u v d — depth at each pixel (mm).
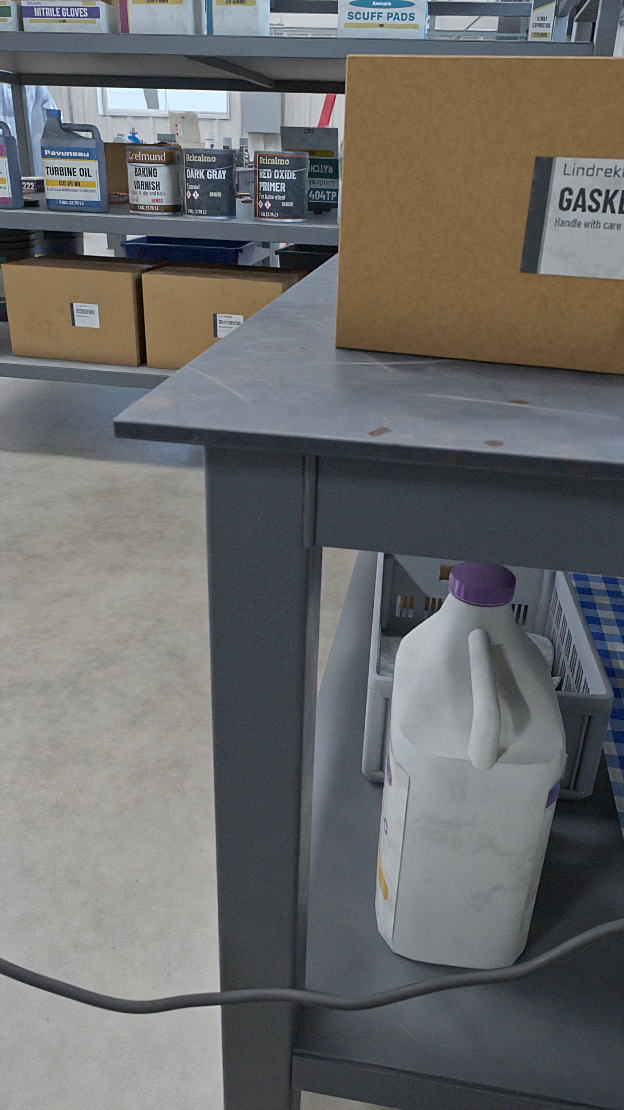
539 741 750
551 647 1286
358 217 605
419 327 626
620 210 555
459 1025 789
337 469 500
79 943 1140
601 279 577
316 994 481
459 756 730
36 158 9367
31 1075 977
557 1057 764
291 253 3476
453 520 502
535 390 555
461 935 819
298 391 532
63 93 11033
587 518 488
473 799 741
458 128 562
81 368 2696
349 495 506
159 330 2671
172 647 1819
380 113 572
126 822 1346
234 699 590
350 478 501
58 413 3347
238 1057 776
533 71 536
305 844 686
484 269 596
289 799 623
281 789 620
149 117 10991
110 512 2470
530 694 799
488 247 589
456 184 577
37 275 2680
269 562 536
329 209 2830
